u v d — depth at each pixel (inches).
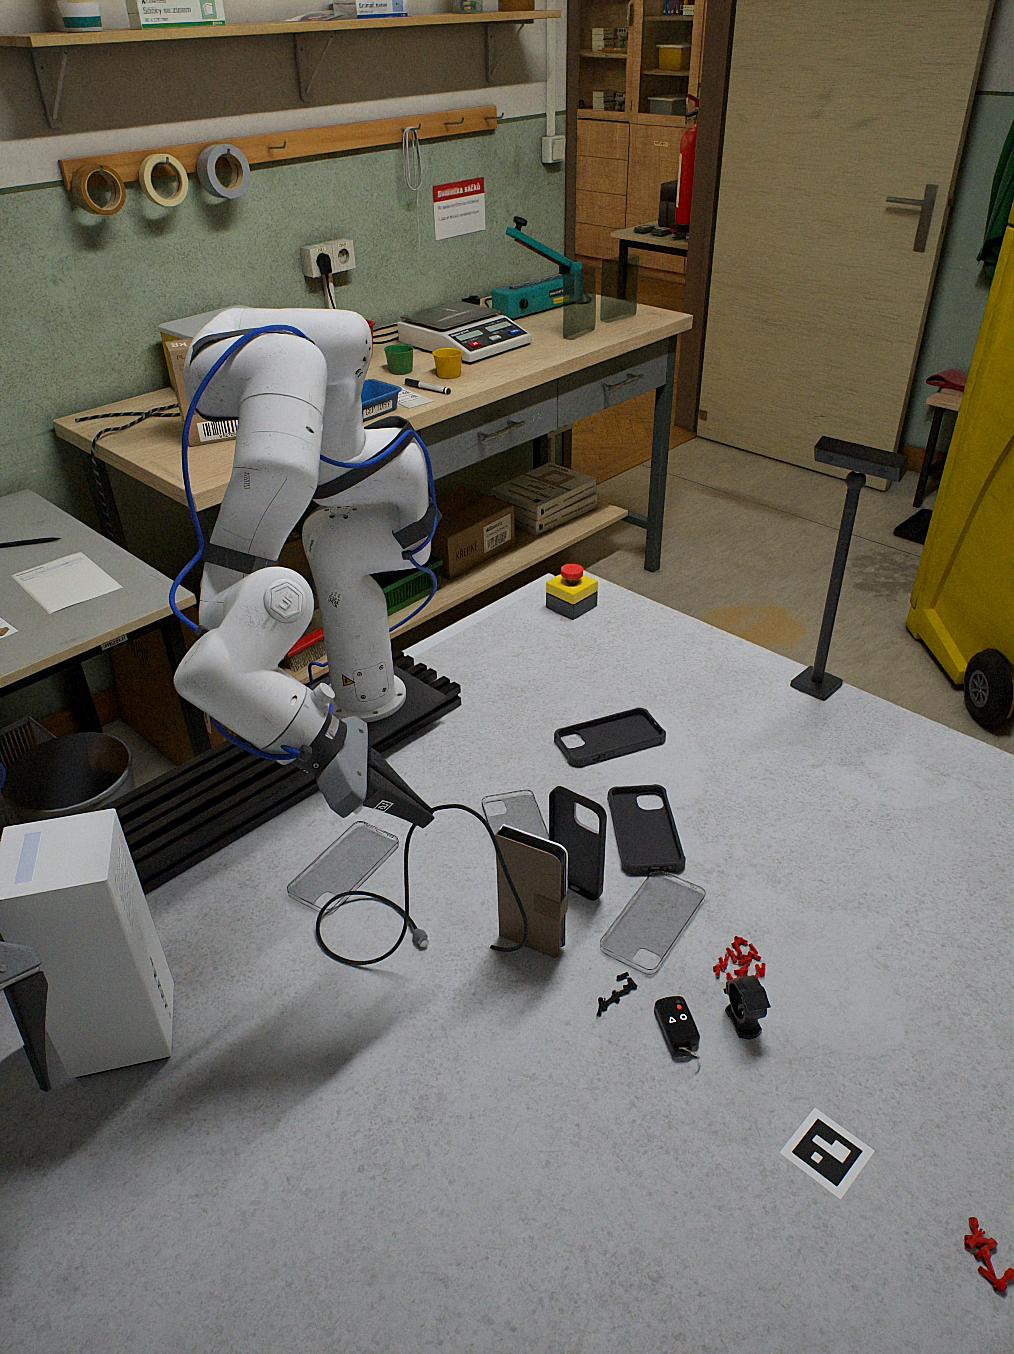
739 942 45.84
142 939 39.50
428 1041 42.11
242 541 40.11
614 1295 33.80
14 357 88.48
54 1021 38.65
